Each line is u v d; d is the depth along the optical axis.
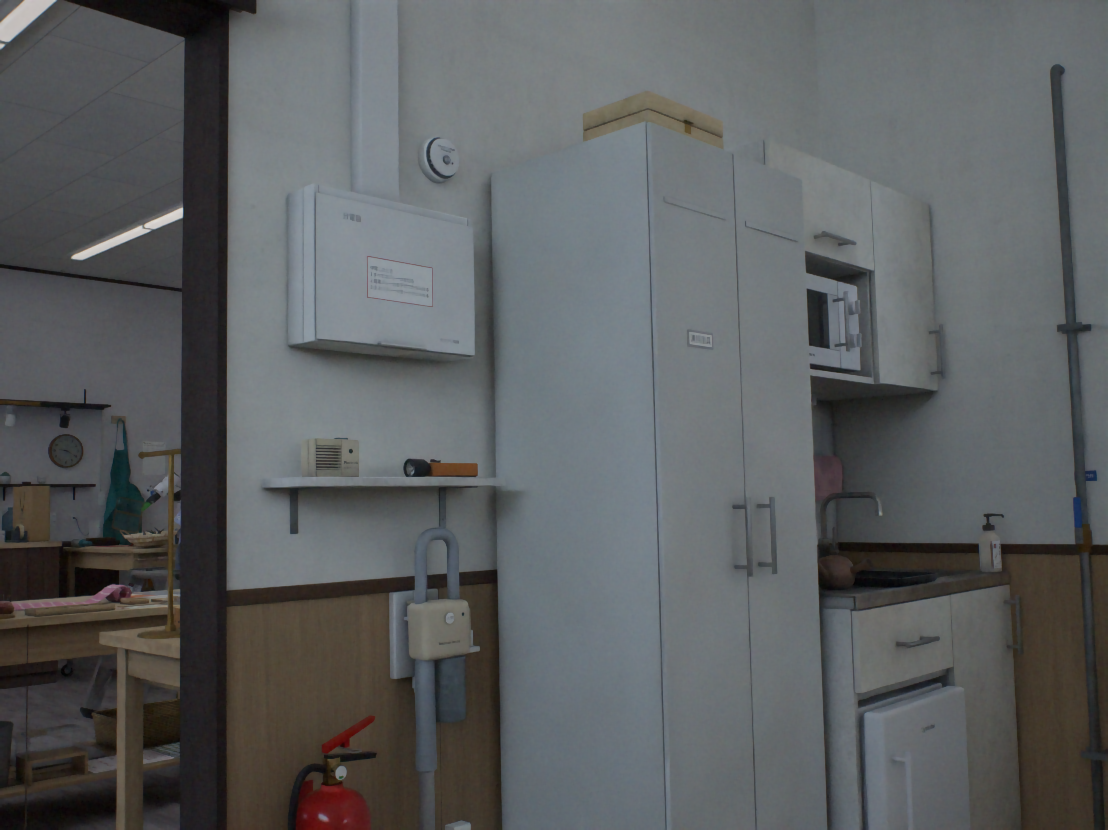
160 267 8.950
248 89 2.105
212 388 2.014
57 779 3.658
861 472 3.550
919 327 3.283
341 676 2.164
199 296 2.065
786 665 2.419
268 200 2.121
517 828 2.380
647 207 2.195
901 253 3.231
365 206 2.161
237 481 2.029
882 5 3.565
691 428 2.226
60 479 8.928
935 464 3.373
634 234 2.216
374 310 2.159
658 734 2.117
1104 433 3.029
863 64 3.606
